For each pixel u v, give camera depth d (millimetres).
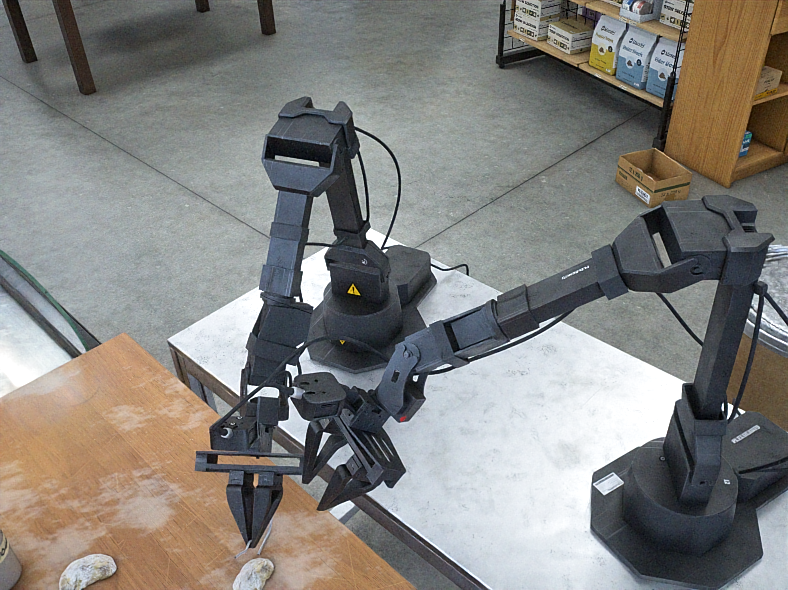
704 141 3417
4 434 1134
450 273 1407
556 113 4088
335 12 5656
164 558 954
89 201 3511
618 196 3368
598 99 4214
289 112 960
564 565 917
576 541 943
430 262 1366
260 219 3326
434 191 3465
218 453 924
